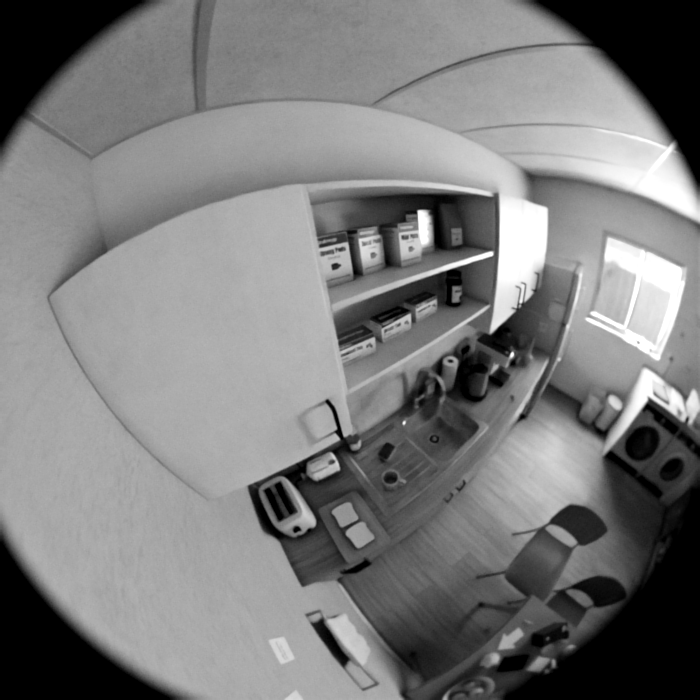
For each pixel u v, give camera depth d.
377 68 0.284
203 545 0.303
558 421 1.601
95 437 0.193
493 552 0.900
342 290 0.519
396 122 0.602
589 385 1.488
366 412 1.170
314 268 0.385
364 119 0.551
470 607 0.582
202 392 0.363
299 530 0.681
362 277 0.587
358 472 1.034
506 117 0.423
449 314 0.825
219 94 0.279
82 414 0.181
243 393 0.409
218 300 0.322
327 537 0.755
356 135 0.573
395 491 0.909
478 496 1.361
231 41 0.109
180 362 0.322
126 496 0.195
